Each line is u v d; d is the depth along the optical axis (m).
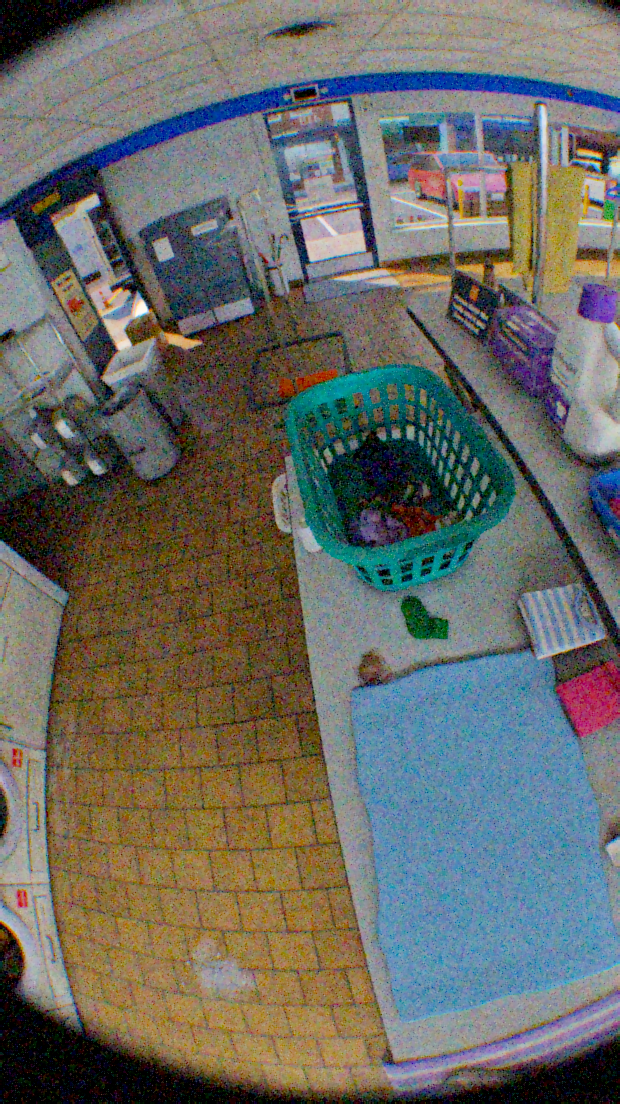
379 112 3.151
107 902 1.099
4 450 2.620
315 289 4.713
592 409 0.498
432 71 2.622
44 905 0.982
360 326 3.776
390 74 2.698
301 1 0.788
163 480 2.791
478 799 0.651
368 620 0.939
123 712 1.745
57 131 1.491
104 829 1.351
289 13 0.914
